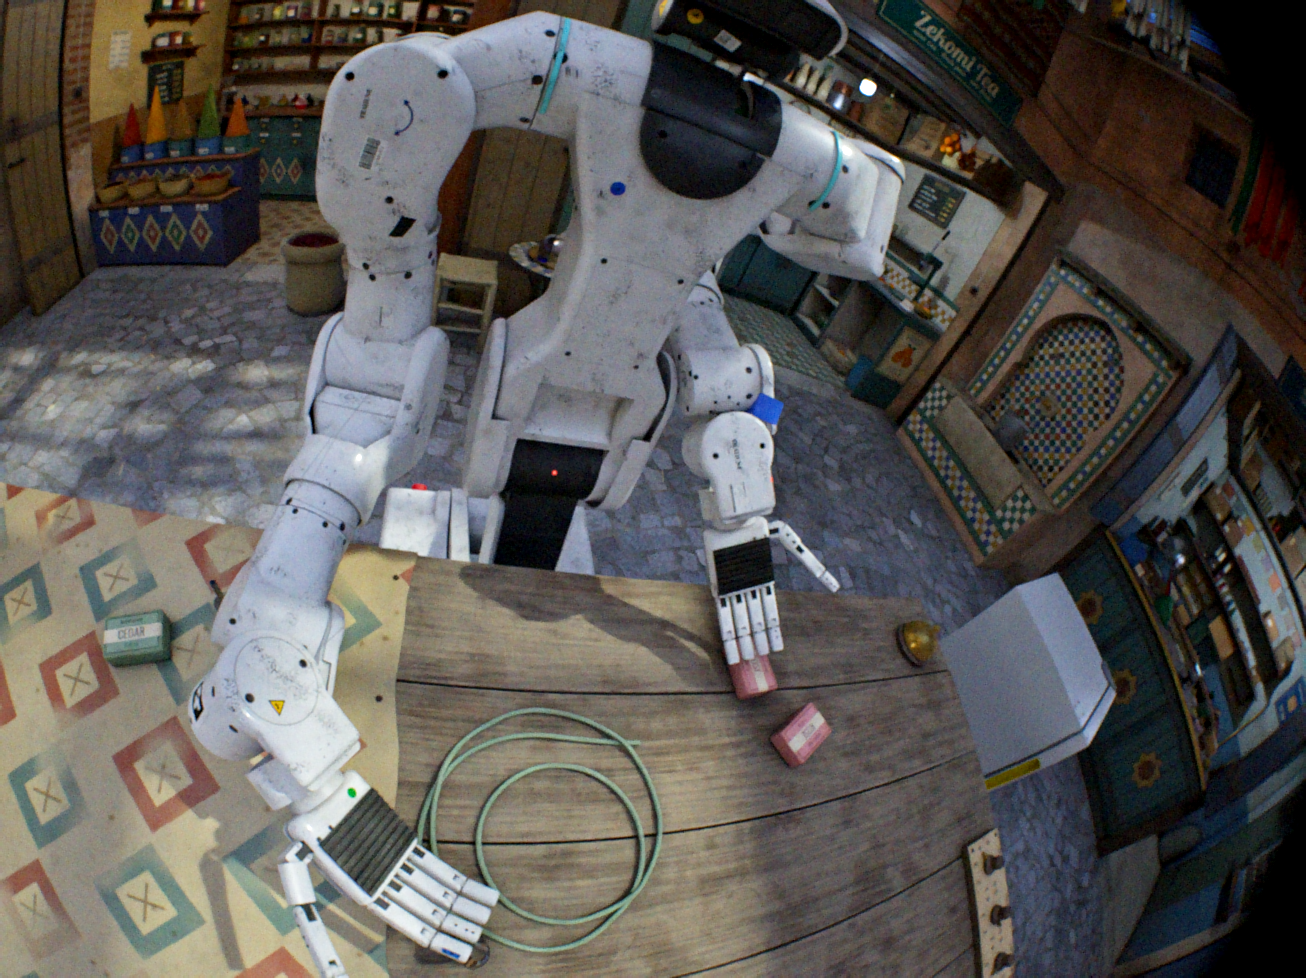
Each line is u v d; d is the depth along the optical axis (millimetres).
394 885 289
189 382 1702
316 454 405
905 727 586
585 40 232
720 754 509
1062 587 913
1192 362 967
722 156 290
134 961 194
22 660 325
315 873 328
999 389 2565
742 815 462
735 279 3930
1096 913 782
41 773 267
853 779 514
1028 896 958
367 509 434
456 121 258
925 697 634
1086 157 1332
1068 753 583
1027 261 2133
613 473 628
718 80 253
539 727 487
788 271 3841
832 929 370
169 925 239
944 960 323
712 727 531
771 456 479
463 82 237
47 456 1251
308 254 1915
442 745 448
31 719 294
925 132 2494
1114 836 1003
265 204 3207
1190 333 946
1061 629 772
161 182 1891
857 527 2232
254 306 2164
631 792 459
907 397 3254
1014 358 2360
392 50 209
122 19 1098
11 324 1605
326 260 1987
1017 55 1005
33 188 1243
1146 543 1846
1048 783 1386
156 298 2037
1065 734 606
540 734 476
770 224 466
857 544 2137
